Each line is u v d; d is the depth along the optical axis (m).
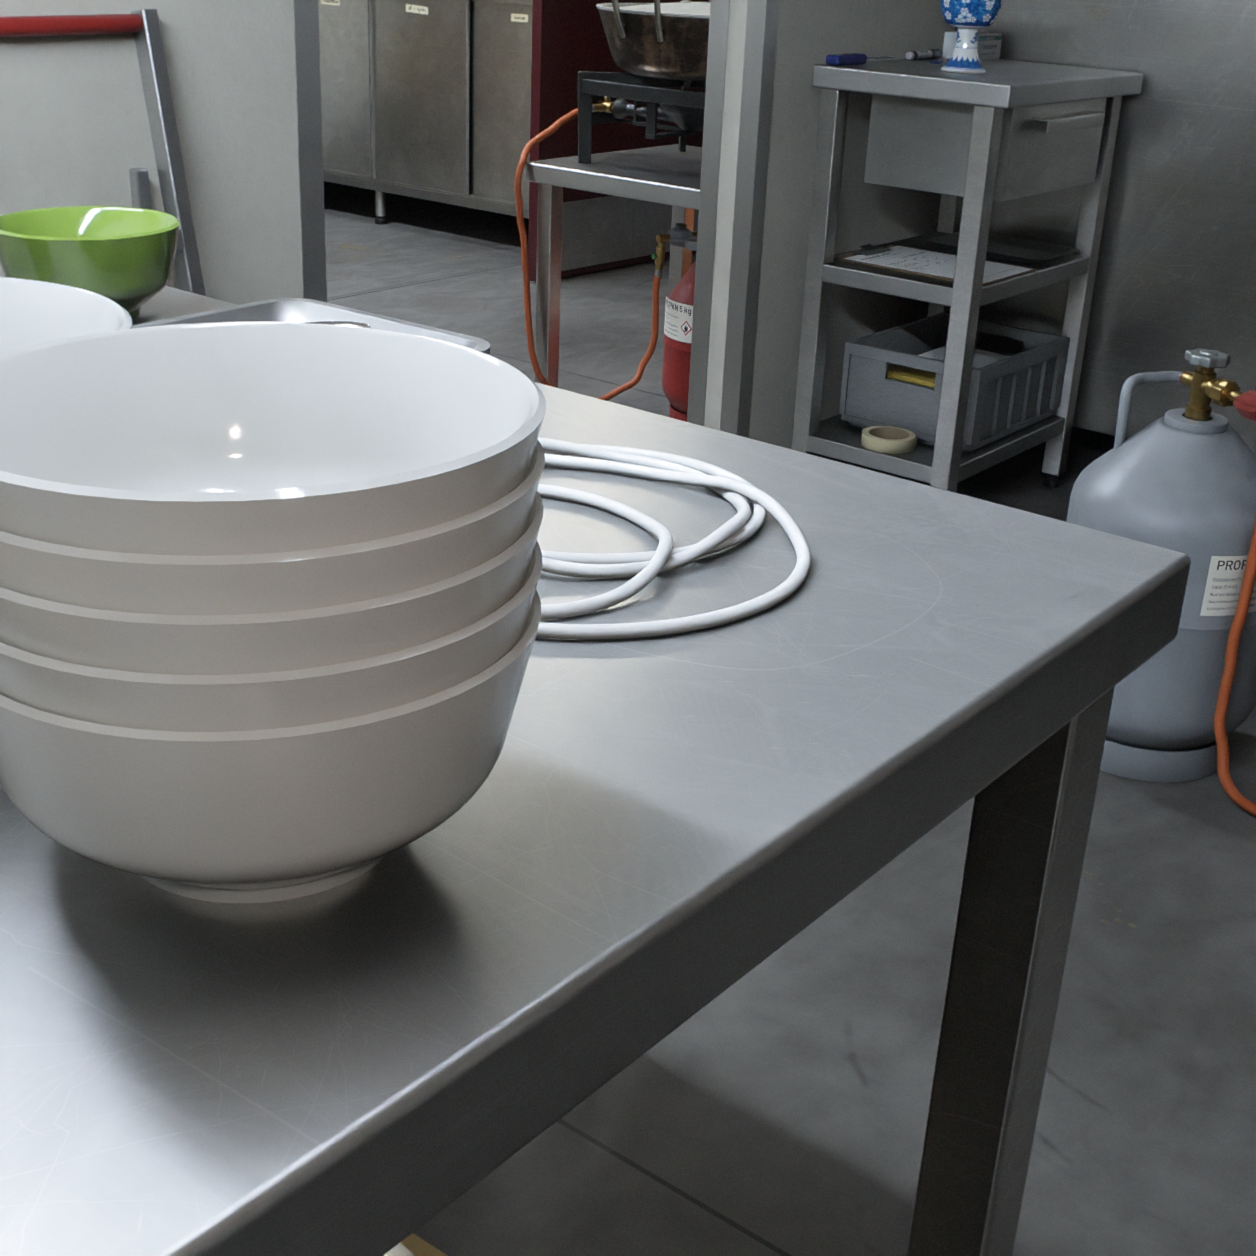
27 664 0.348
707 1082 1.640
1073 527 0.696
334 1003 0.371
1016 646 0.576
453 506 0.357
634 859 0.434
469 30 5.509
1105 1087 1.657
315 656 0.348
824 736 0.505
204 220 2.068
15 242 0.913
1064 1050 1.710
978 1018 0.723
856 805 0.477
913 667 0.555
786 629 0.581
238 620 0.337
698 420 3.242
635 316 4.819
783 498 0.714
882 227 3.418
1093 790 0.691
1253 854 2.099
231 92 2.045
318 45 2.129
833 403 3.461
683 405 3.680
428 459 0.451
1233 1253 1.450
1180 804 2.214
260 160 2.110
